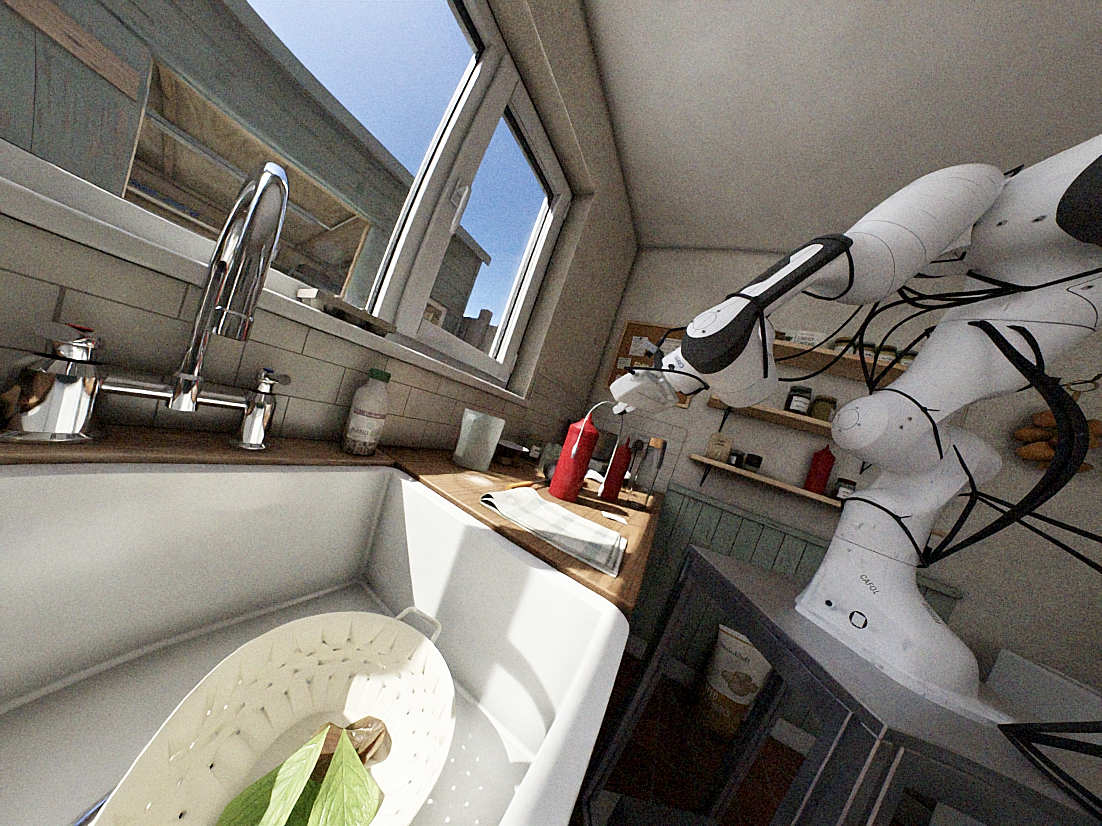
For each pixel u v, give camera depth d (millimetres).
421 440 682
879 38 536
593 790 596
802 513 1122
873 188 802
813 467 1071
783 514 1156
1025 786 187
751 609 381
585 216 1024
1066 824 189
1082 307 249
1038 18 498
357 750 232
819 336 1050
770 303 319
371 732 253
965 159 657
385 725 270
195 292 284
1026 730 217
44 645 198
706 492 1317
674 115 849
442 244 647
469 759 272
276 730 227
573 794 118
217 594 295
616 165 1088
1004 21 502
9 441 186
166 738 154
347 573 459
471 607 365
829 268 295
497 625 343
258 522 323
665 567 1353
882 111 628
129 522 218
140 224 278
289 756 215
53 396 194
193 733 174
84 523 196
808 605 398
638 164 1094
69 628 204
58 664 205
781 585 498
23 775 175
